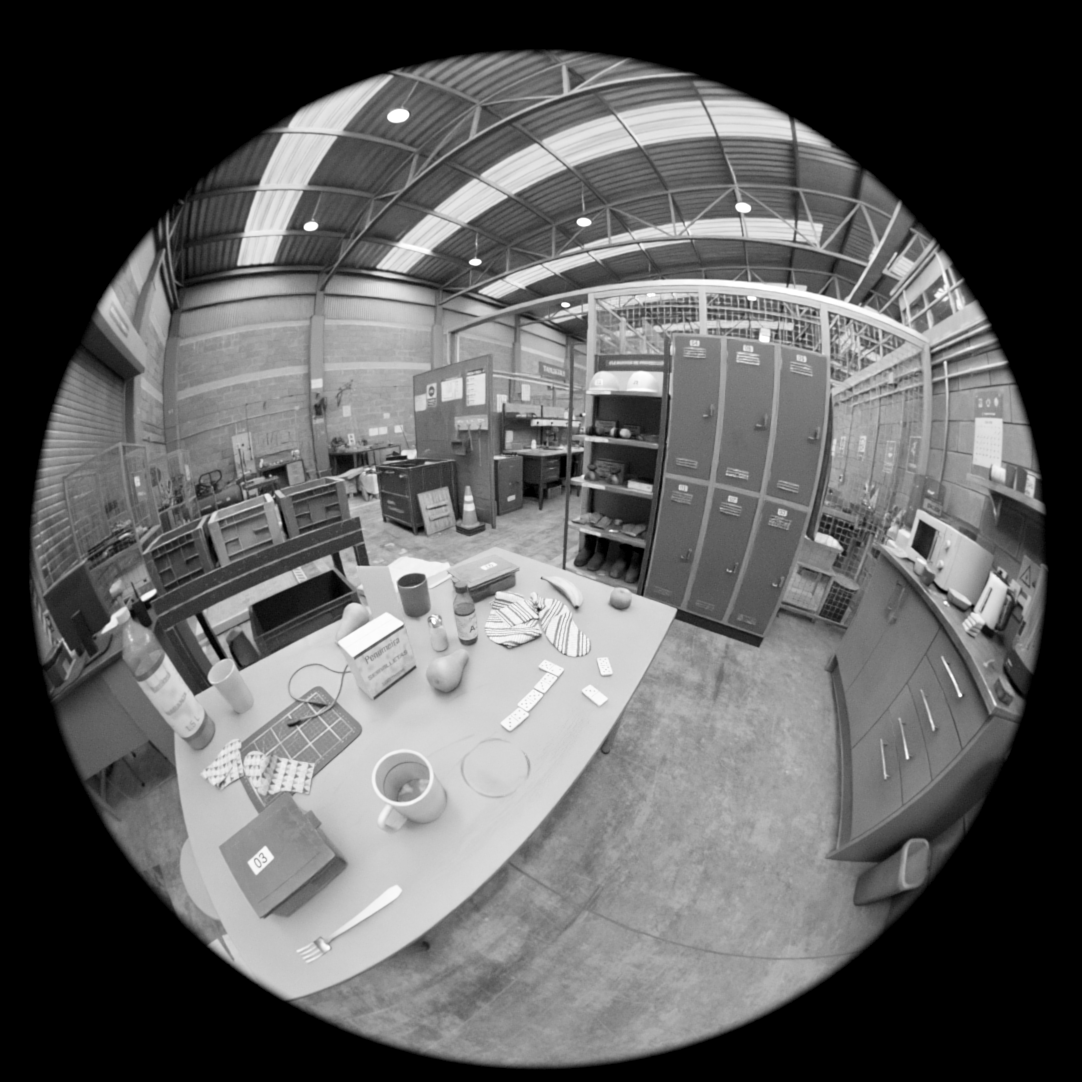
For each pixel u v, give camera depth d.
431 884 0.210
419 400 3.504
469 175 2.324
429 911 0.172
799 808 0.630
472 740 0.432
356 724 0.424
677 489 1.614
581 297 1.965
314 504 1.019
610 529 2.167
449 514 3.469
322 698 0.459
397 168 1.685
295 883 0.121
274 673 0.488
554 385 4.643
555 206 3.689
